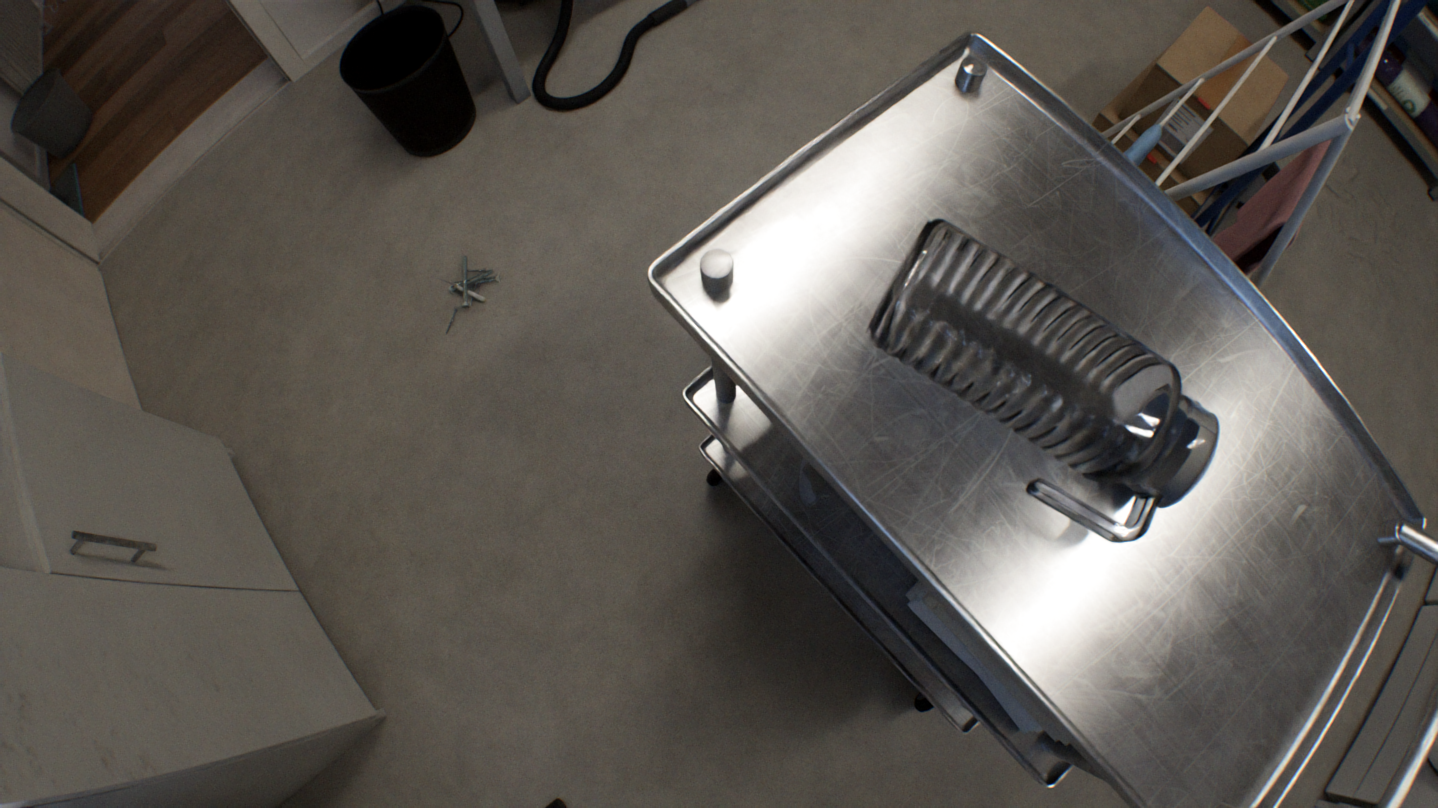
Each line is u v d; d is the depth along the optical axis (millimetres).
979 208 515
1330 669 395
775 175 506
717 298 494
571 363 1370
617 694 1180
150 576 776
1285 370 471
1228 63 819
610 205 1478
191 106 1655
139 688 610
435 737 1150
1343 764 1029
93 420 847
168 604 777
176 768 576
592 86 1585
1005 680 598
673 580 1242
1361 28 837
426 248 1459
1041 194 519
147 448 968
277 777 913
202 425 1342
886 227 510
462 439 1326
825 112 1548
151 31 1810
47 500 637
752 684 1183
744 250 505
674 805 1116
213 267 1468
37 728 409
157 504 903
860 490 451
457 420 1338
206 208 1527
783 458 782
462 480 1301
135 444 937
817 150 524
